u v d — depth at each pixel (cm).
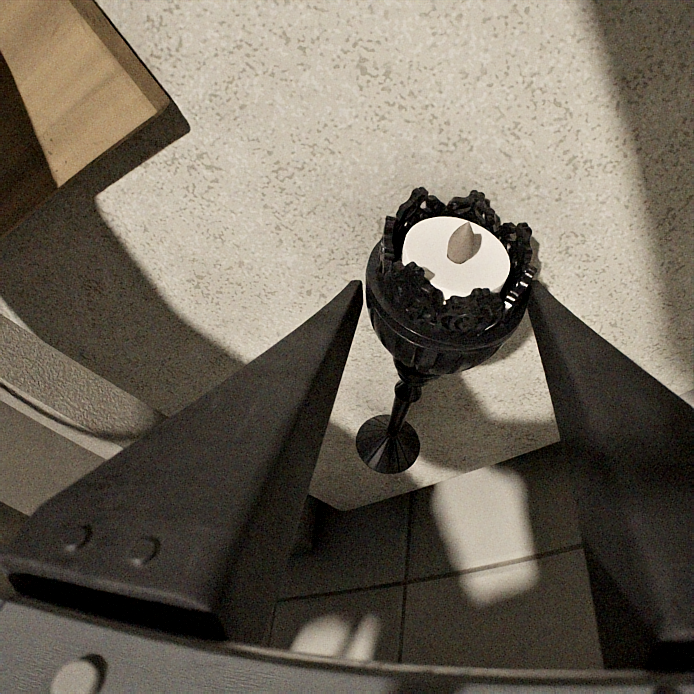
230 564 6.9
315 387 11.5
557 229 17.9
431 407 27.2
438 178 17.1
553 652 24.9
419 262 15.5
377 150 16.6
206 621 6.4
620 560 6.8
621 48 12.7
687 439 8.1
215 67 14.8
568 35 12.7
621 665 6.2
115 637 5.5
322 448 31.8
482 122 15.3
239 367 26.6
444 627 30.9
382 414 28.2
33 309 25.0
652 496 7.0
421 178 17.2
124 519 7.5
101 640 5.4
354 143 16.5
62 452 84.4
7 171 16.9
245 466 8.6
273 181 18.0
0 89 14.3
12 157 16.4
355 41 13.8
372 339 23.7
